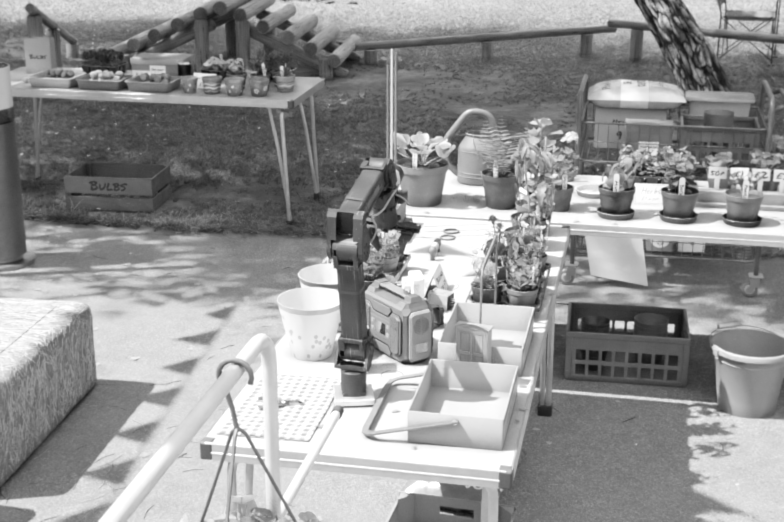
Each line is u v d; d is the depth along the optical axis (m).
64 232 6.633
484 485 2.640
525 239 3.470
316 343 3.156
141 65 7.032
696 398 4.647
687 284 5.859
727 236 4.258
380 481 4.033
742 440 4.320
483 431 2.702
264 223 6.796
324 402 2.935
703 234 4.273
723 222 4.367
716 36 11.454
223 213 6.981
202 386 4.741
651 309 4.998
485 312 3.370
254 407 2.911
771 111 5.427
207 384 4.759
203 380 4.794
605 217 4.396
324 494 3.952
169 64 7.002
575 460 4.174
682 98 5.723
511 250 3.403
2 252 6.024
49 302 4.612
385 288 3.247
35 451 4.233
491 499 2.717
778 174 4.501
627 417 4.490
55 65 7.236
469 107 9.844
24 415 4.087
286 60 6.786
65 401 4.420
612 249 5.758
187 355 5.030
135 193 6.941
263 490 3.976
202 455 2.755
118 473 4.084
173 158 8.212
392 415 2.879
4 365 4.058
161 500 3.916
